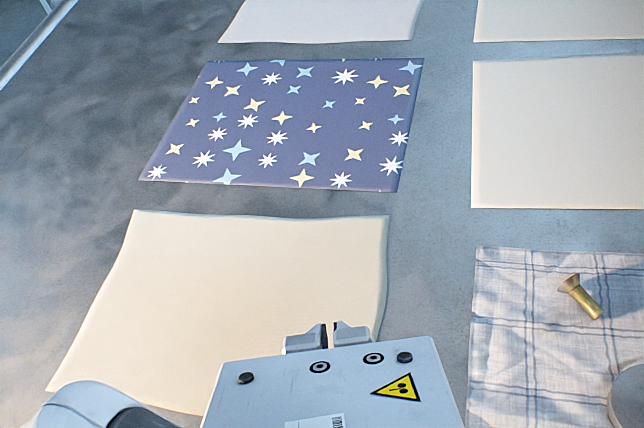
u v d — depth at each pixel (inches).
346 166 33.07
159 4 50.23
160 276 30.11
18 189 36.92
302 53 41.43
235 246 30.57
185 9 48.81
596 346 23.65
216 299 28.53
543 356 23.74
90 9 51.91
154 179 35.22
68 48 47.91
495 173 30.76
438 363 8.41
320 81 38.81
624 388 21.58
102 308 29.40
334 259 28.88
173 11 48.95
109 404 4.21
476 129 33.20
